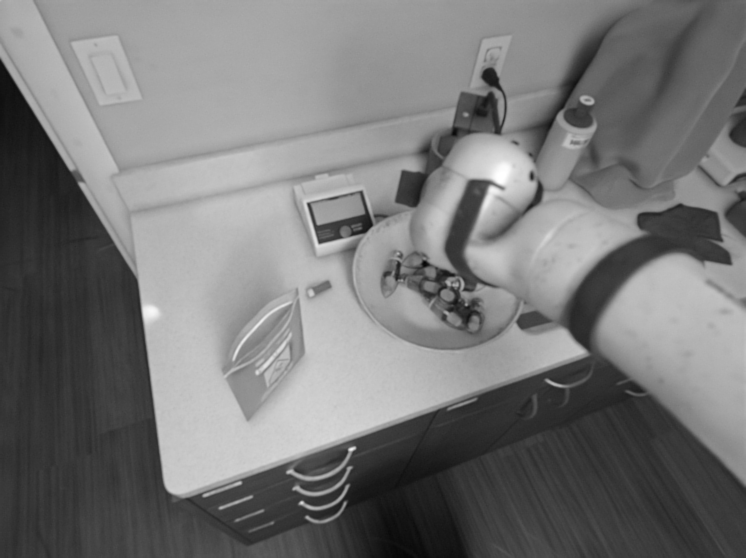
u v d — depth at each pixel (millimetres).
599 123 1059
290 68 888
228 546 1459
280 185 1071
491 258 302
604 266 245
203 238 978
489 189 327
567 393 1064
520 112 1170
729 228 1084
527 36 1019
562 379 1015
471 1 906
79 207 2141
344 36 874
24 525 1456
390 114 1061
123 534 1459
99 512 1487
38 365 1732
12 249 1997
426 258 357
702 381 203
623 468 1659
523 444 1684
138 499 1514
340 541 1484
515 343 890
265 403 799
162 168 942
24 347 1766
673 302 220
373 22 872
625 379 1315
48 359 1747
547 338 899
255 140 991
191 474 732
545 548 1509
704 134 1015
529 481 1617
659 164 985
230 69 849
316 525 1505
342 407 803
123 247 1104
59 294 1895
